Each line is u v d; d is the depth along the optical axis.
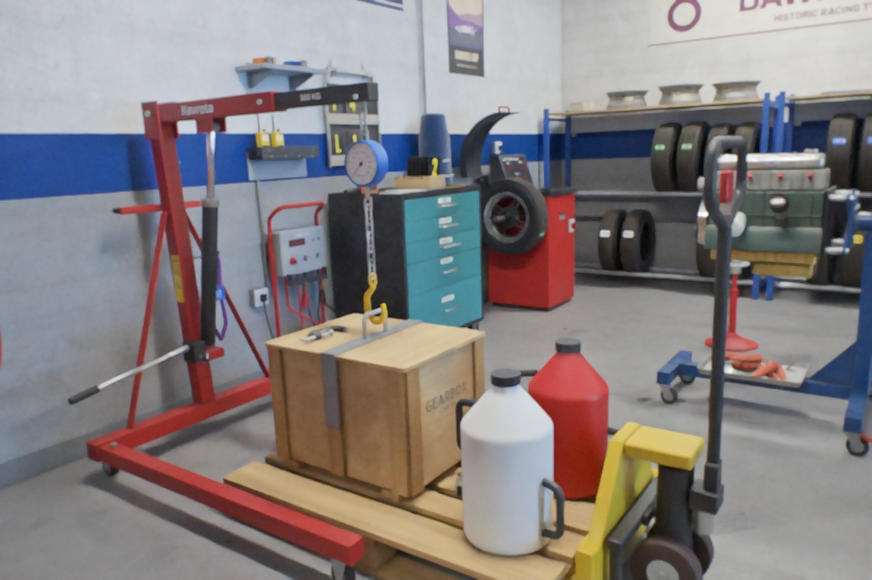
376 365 2.043
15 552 2.175
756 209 2.899
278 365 2.304
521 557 1.799
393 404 2.033
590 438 2.038
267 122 3.520
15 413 2.629
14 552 2.175
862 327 2.812
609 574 1.749
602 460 2.083
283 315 3.725
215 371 3.385
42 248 2.659
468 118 5.076
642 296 5.491
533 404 1.814
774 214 2.858
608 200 6.274
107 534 2.260
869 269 2.759
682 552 1.754
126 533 2.262
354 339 2.316
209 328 2.850
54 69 2.638
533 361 3.923
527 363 3.890
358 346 2.222
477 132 4.858
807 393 2.979
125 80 2.876
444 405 2.198
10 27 2.500
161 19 2.987
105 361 2.910
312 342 2.299
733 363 3.140
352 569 1.912
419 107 4.571
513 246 4.939
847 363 2.891
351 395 2.146
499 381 1.790
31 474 2.692
